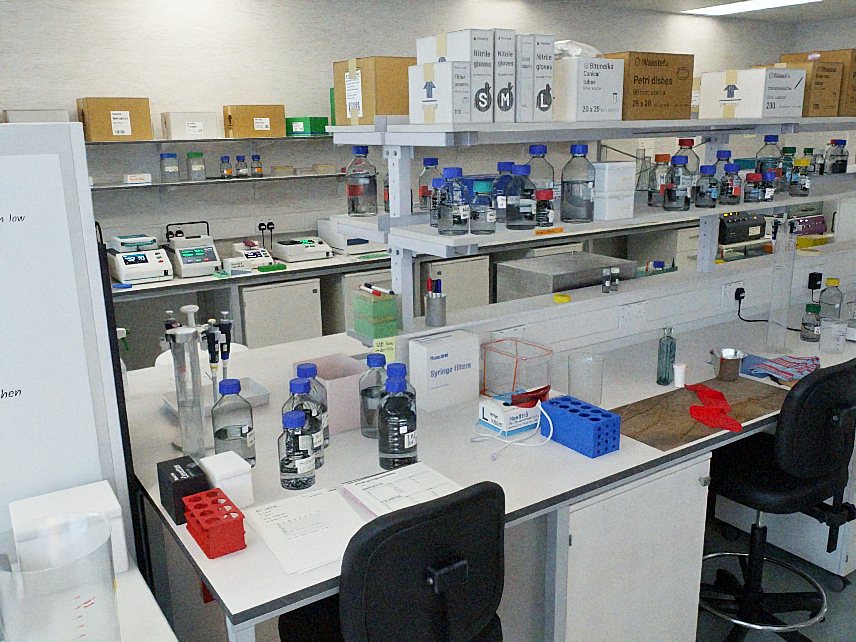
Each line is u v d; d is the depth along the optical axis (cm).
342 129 244.0
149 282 436.6
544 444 208.3
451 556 152.4
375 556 143.7
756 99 269.7
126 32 457.3
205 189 502.2
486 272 555.2
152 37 465.8
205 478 170.5
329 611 178.2
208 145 497.5
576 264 310.8
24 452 166.9
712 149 309.2
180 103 482.6
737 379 256.7
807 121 281.1
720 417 223.1
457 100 196.0
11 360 161.8
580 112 220.9
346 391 216.3
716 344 297.6
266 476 192.2
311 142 536.7
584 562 199.0
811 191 315.8
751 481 238.0
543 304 270.0
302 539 162.2
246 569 152.0
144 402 245.6
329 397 213.4
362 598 146.2
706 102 286.9
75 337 167.9
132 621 147.0
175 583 210.1
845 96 293.9
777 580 299.5
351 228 250.4
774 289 346.2
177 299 504.7
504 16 605.5
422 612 152.2
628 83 229.0
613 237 722.1
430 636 153.9
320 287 524.4
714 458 254.6
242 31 495.0
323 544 160.1
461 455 202.3
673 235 668.8
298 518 170.9
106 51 453.4
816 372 219.8
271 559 155.3
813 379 218.5
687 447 205.2
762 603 261.0
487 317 253.4
